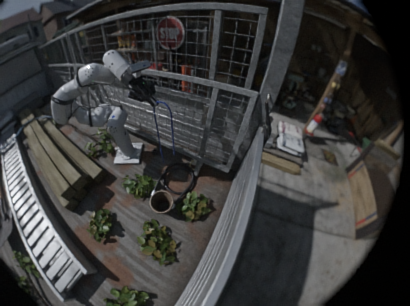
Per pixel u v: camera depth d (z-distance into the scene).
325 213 1.263
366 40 1.433
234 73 4.301
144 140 1.037
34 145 0.788
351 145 2.133
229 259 0.222
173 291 0.383
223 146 0.802
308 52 2.916
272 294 0.736
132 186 0.709
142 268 0.453
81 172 0.733
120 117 0.731
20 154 0.775
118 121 0.708
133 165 0.871
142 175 0.769
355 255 0.613
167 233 0.578
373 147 1.104
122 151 0.849
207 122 0.632
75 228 0.549
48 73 1.595
